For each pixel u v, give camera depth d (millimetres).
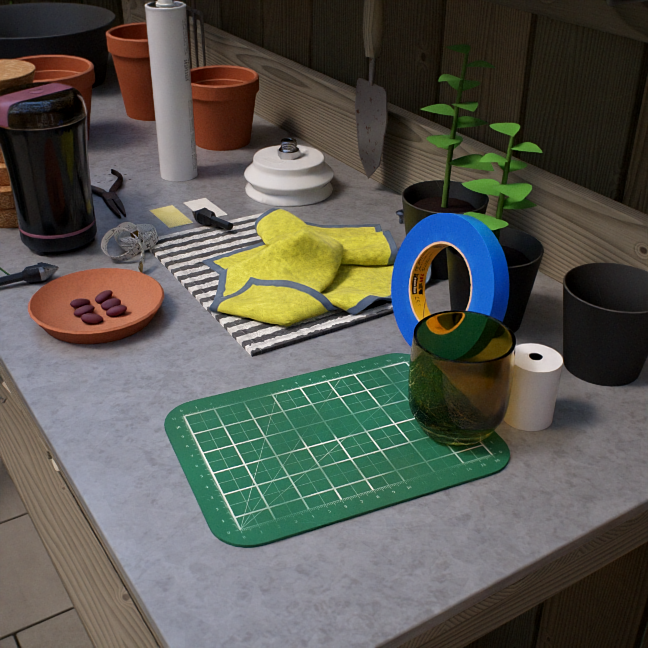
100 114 1392
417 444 683
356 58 1240
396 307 813
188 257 953
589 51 890
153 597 553
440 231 766
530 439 694
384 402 730
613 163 903
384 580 567
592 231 866
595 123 909
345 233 1013
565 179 901
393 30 1151
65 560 1487
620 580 1066
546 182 901
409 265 799
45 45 1402
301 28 1341
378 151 1081
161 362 783
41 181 910
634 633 1071
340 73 1284
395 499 629
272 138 1301
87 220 962
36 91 903
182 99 1101
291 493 633
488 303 720
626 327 716
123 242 967
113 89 1511
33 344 807
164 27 1051
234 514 614
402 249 806
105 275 894
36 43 1395
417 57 1125
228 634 529
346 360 789
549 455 677
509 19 971
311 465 660
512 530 607
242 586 561
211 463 661
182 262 943
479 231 731
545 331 835
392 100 1195
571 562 677
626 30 771
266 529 602
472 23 1023
